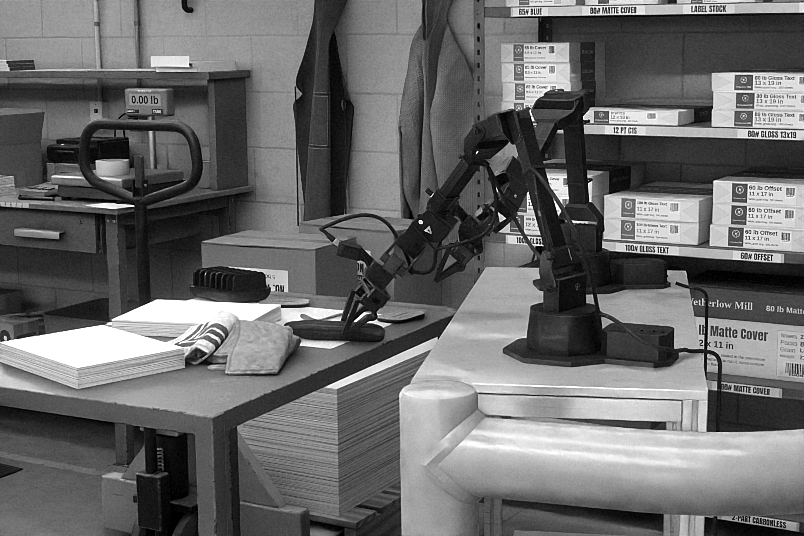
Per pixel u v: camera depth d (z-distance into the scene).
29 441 4.981
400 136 4.665
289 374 2.438
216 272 3.099
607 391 2.242
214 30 5.154
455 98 4.605
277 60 5.037
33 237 4.721
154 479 3.615
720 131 3.756
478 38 4.095
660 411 2.235
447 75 4.595
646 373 2.332
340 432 3.826
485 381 2.289
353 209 4.972
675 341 2.571
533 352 2.454
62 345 2.513
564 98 2.957
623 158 4.449
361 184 4.940
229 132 4.994
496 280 3.221
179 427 2.208
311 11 4.937
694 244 3.869
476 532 1.416
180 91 5.271
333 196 4.996
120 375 2.401
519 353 2.447
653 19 4.334
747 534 3.996
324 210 4.832
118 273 4.573
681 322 2.738
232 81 4.988
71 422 5.222
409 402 1.383
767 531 4.018
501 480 1.359
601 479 1.324
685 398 2.223
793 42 4.136
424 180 4.667
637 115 3.880
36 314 5.319
